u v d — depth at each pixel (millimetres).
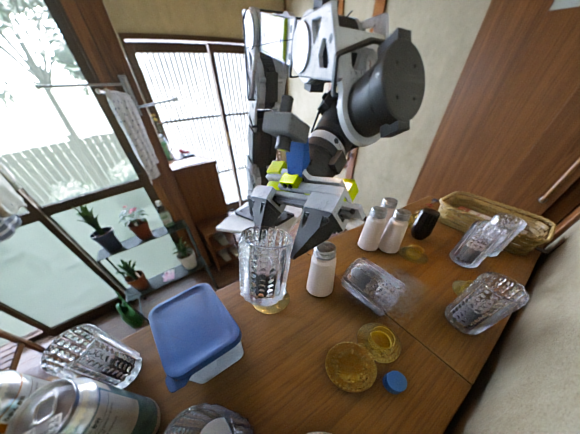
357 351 276
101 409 150
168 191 1249
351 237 516
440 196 1542
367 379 249
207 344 230
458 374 265
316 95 2032
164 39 1446
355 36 148
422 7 1047
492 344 291
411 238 512
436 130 1365
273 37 209
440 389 250
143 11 1281
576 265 289
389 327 322
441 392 247
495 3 806
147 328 335
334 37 142
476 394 260
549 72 796
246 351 302
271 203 261
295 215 661
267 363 288
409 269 423
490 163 1174
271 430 228
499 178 1174
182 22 1441
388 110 145
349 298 369
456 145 1276
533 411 156
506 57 880
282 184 227
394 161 1758
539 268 444
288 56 207
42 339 1338
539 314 280
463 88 1086
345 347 282
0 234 697
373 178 2036
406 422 226
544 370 183
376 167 1941
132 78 808
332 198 186
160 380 271
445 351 288
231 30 1649
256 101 329
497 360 285
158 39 1427
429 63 1180
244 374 277
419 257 446
